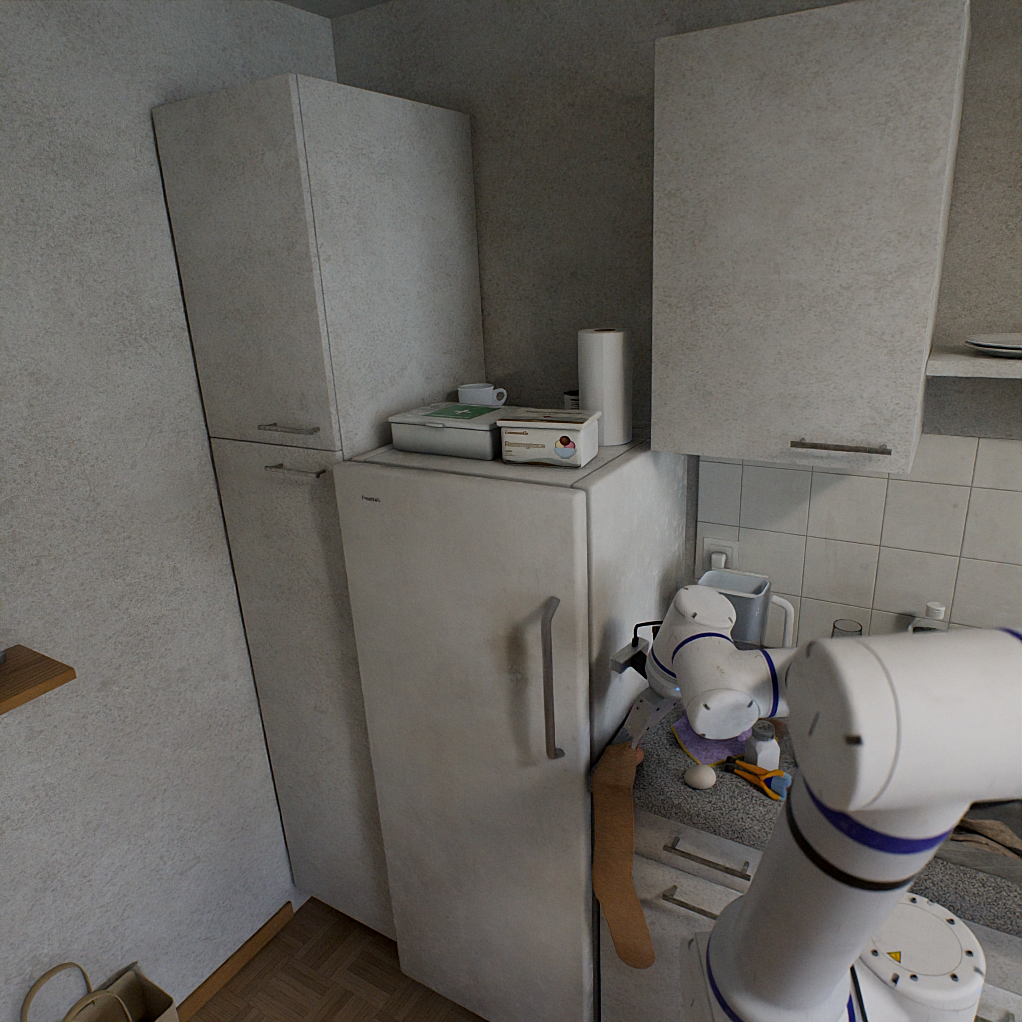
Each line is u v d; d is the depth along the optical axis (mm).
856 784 476
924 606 1550
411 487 1372
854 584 1613
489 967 1708
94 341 1462
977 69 1241
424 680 1517
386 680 1580
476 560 1344
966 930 902
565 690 1330
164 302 1581
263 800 2018
